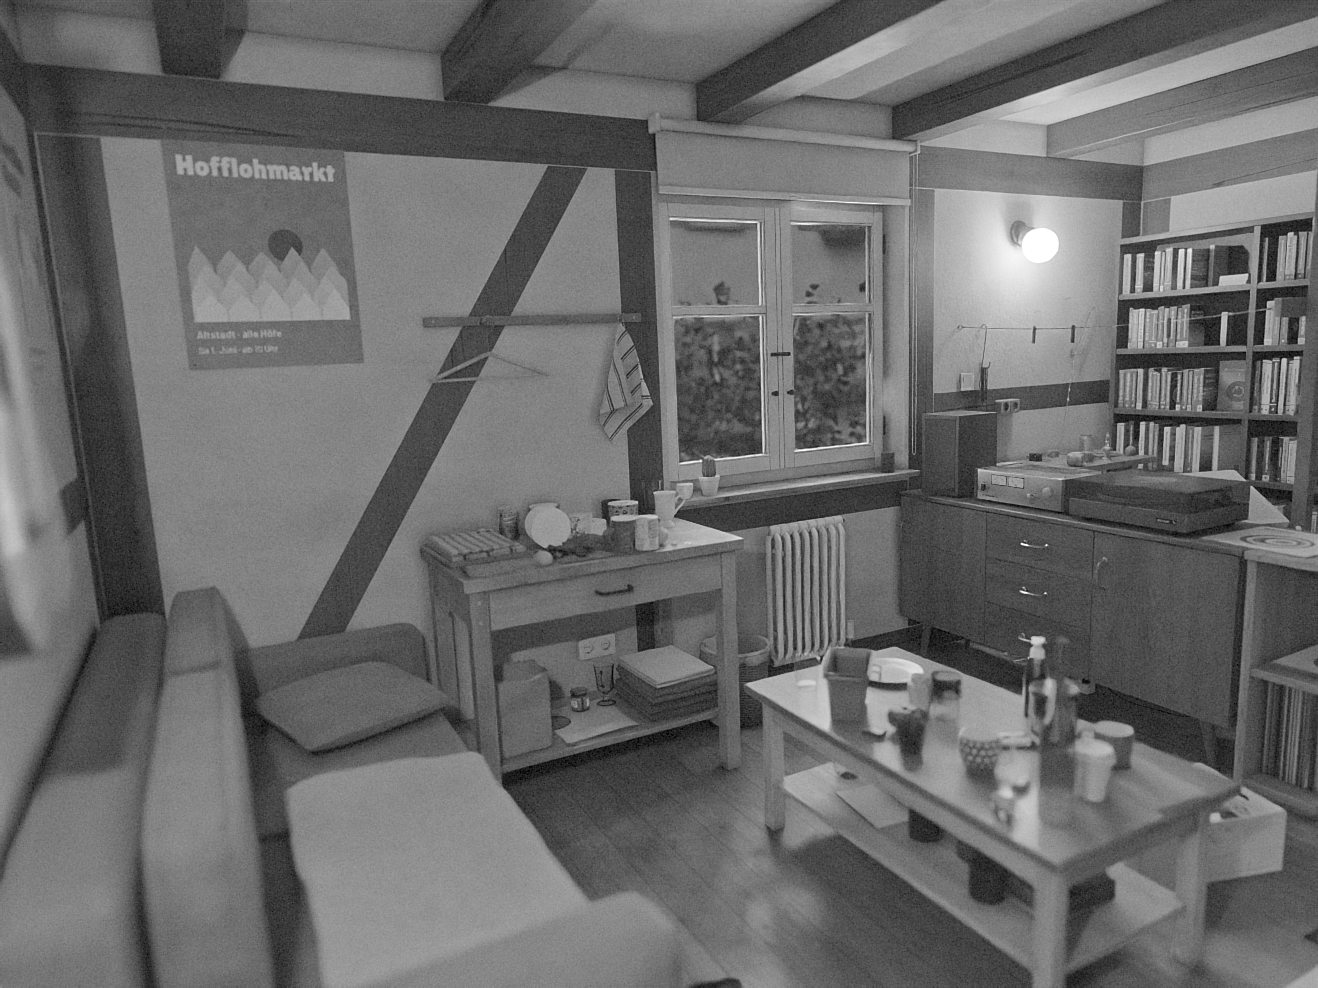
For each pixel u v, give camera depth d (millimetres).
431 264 2881
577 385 3171
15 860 1198
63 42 2363
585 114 3059
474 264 2946
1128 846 1844
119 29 2417
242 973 1178
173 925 1131
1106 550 3045
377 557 2916
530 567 2634
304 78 2642
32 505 1045
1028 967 1834
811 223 3672
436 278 2894
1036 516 3284
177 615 2172
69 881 1129
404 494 2932
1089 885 1988
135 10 2373
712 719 3120
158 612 2636
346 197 2735
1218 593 2718
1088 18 2739
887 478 3831
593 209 3117
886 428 4020
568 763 3139
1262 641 2675
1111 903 2010
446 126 2848
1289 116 3841
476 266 2950
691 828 2676
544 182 3021
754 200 3572
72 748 1534
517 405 3076
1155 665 2931
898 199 3712
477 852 1713
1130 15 2728
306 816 1864
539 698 2782
